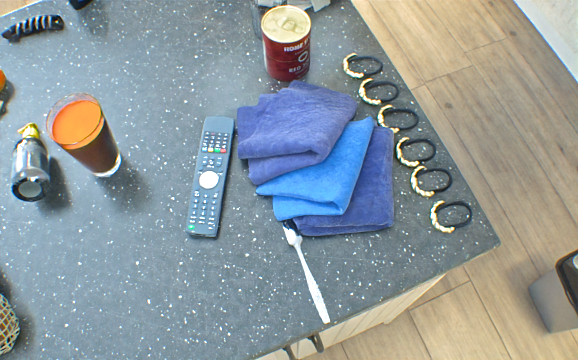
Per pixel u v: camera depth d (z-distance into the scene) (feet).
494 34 6.866
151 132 2.821
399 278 2.463
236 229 2.580
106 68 3.016
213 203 2.561
